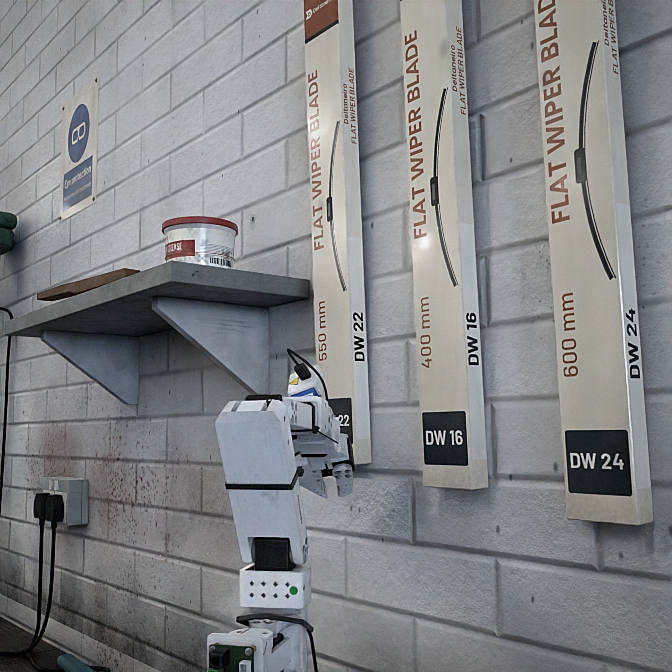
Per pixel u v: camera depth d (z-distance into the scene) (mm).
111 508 1435
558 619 701
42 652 1481
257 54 1147
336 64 935
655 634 631
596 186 659
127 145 1481
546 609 711
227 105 1205
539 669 713
